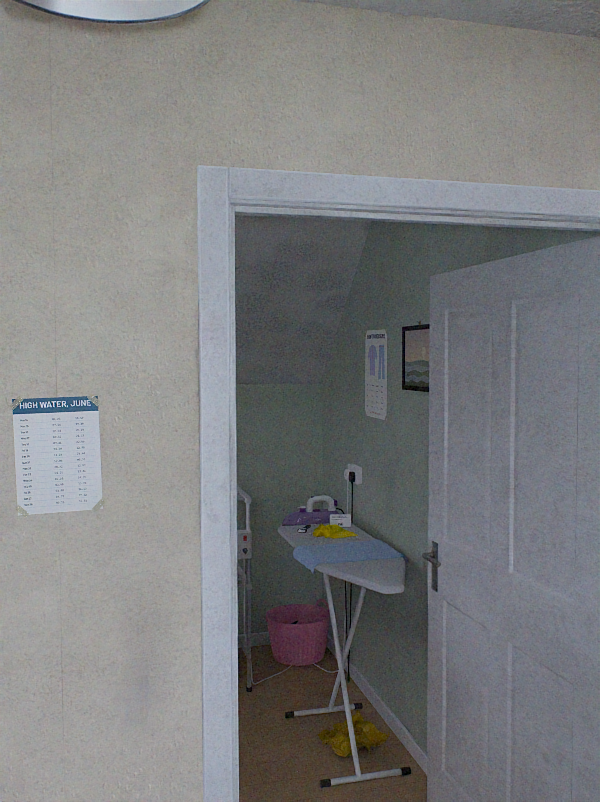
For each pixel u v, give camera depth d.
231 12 1.424
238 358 4.269
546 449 2.049
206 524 1.444
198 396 1.444
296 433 4.499
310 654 4.184
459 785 2.566
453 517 2.563
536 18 1.532
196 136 1.419
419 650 3.177
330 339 4.279
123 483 1.416
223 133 1.431
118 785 1.441
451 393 2.561
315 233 3.654
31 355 1.363
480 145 1.568
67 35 1.352
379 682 3.653
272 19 1.445
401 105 1.519
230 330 1.452
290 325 4.131
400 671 3.388
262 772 3.114
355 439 3.945
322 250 3.747
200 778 1.481
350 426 4.022
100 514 1.408
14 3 1.327
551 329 2.018
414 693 3.237
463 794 2.528
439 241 2.926
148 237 1.405
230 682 1.472
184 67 1.407
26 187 1.347
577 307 1.921
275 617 4.425
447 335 2.589
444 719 2.659
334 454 4.311
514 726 2.232
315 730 3.465
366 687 3.790
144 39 1.386
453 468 2.557
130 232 1.397
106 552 1.414
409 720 3.296
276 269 3.793
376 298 3.610
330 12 1.473
